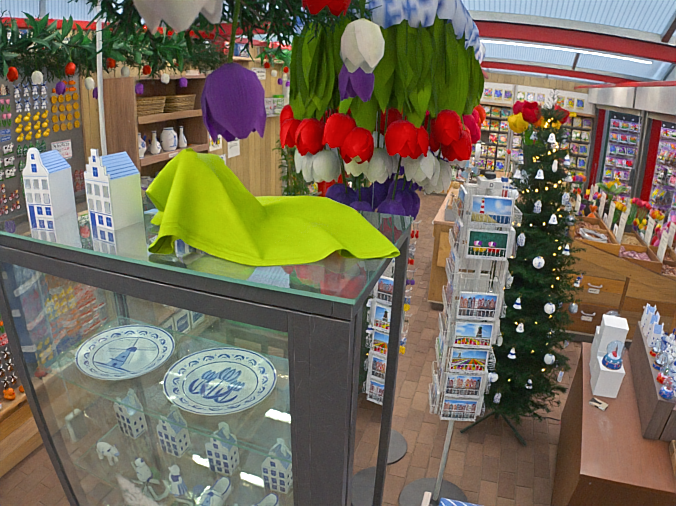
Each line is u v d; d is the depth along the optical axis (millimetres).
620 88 5400
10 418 2219
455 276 1746
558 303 2521
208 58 2379
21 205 2205
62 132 2396
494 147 8444
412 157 836
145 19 177
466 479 2456
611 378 2052
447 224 4074
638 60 3990
